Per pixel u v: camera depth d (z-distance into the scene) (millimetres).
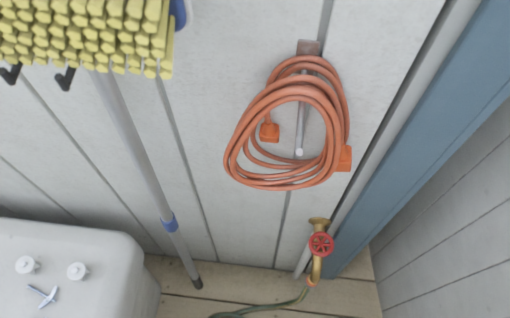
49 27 357
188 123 683
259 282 1583
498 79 474
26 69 599
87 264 1034
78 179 981
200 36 494
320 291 1571
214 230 1232
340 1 424
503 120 751
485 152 813
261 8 444
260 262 1542
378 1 418
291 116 627
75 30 338
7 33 352
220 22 470
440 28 443
